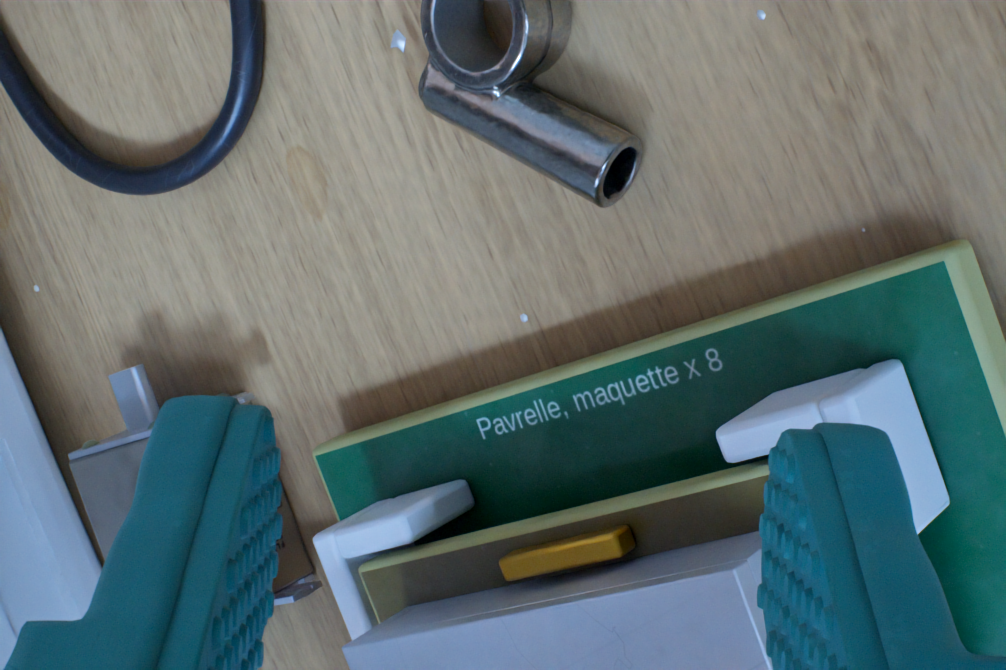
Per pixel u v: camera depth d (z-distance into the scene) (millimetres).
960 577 309
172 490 155
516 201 362
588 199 334
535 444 357
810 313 313
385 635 336
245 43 385
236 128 394
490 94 339
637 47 335
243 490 157
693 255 340
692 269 341
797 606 161
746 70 323
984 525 304
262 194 403
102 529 424
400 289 386
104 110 427
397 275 386
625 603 297
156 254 430
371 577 362
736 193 331
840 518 159
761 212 329
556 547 324
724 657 288
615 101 341
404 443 378
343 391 405
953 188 306
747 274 335
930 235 311
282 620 439
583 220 353
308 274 401
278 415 419
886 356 306
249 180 404
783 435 176
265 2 387
